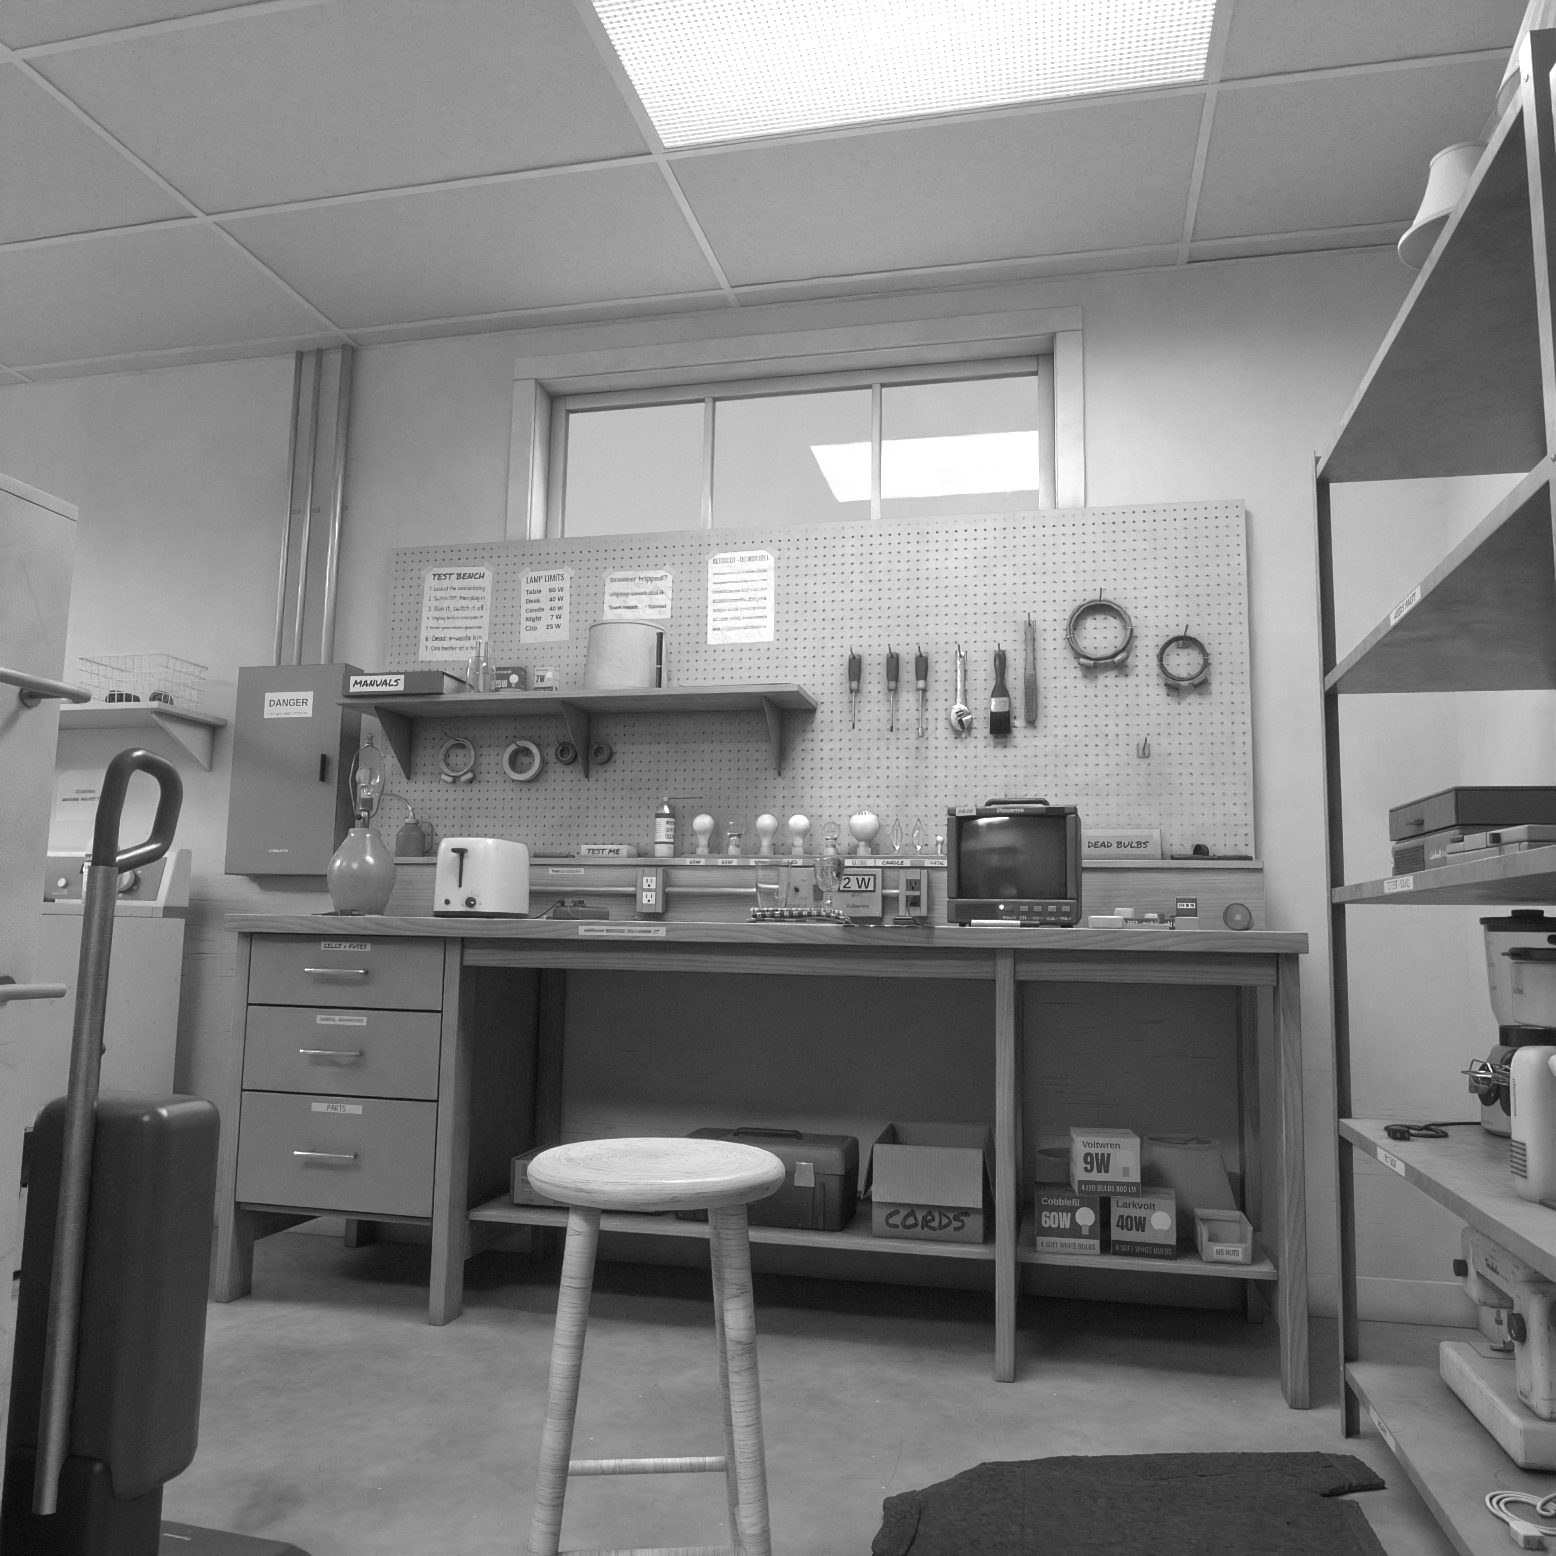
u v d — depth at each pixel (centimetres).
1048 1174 282.5
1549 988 175.4
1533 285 165.3
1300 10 233.8
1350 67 248.1
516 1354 253.1
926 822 319.6
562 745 339.7
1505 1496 163.8
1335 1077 223.7
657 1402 228.6
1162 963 245.8
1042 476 337.4
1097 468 324.2
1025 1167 307.3
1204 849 297.9
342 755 354.9
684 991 332.6
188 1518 178.7
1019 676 318.7
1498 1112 202.7
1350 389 312.0
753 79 256.3
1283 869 302.0
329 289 345.2
